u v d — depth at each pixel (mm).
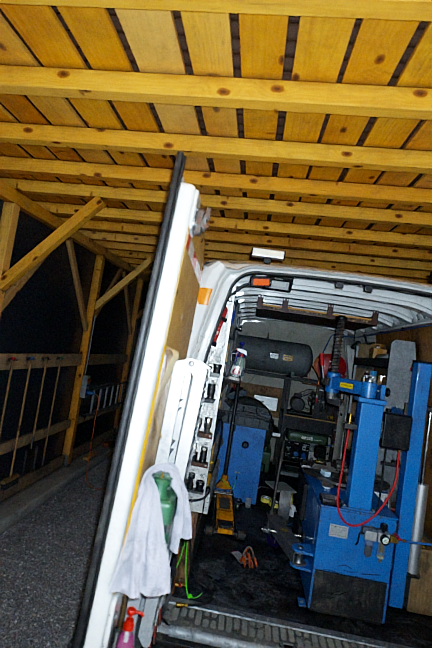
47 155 3052
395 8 1314
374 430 2434
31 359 4272
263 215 3880
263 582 2628
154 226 4676
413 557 2401
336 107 1878
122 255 6335
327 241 4501
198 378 1574
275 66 1801
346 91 1851
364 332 4739
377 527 2395
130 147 2530
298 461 5264
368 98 1841
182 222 1305
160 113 2292
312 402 5328
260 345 5229
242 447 3951
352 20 1506
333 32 1573
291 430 5147
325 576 2400
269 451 5150
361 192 2900
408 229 3806
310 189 2932
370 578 2378
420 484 2438
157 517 1270
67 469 5500
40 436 4828
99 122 2471
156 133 2502
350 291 2907
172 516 1350
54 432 5178
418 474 2425
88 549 3775
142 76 1937
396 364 3231
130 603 1502
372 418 2440
